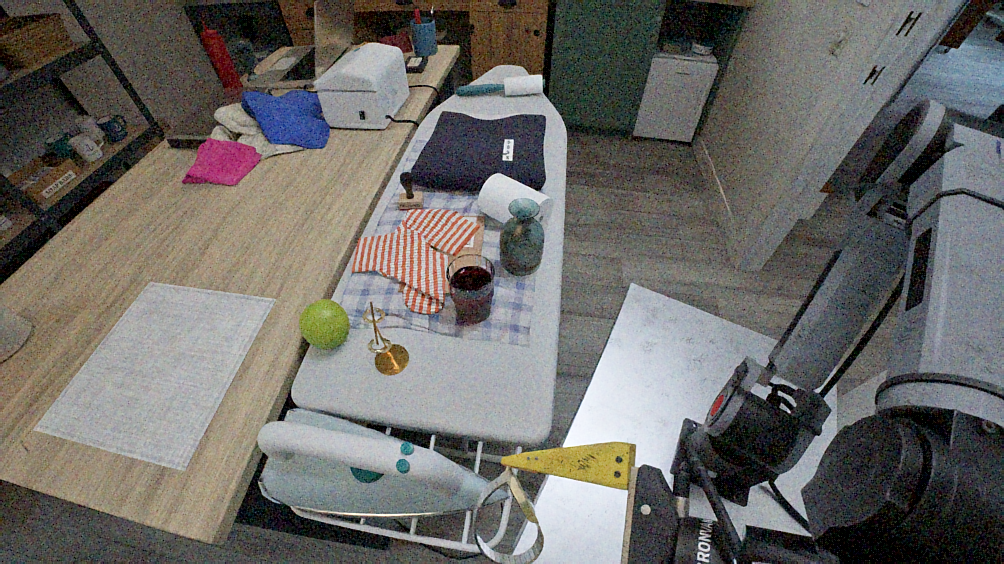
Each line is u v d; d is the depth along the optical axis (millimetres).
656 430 491
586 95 2289
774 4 1570
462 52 2704
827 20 1231
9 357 532
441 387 514
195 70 2324
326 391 509
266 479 391
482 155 744
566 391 1448
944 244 186
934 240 192
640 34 1965
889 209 306
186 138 866
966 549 115
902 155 246
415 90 1050
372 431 441
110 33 1774
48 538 1091
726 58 1988
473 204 738
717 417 365
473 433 478
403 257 638
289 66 1162
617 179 2242
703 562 184
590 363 1519
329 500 393
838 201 2149
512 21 1984
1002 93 3290
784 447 335
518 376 524
